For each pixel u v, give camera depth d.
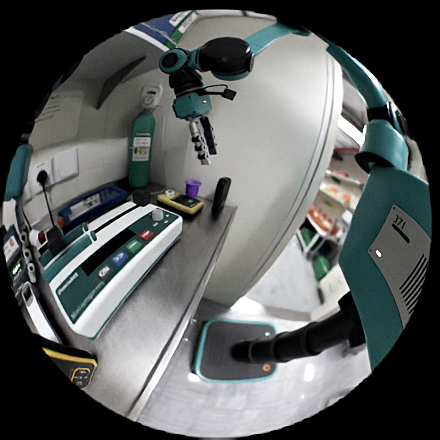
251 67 0.086
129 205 0.237
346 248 0.163
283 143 0.338
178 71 0.099
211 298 0.971
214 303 0.961
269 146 0.361
